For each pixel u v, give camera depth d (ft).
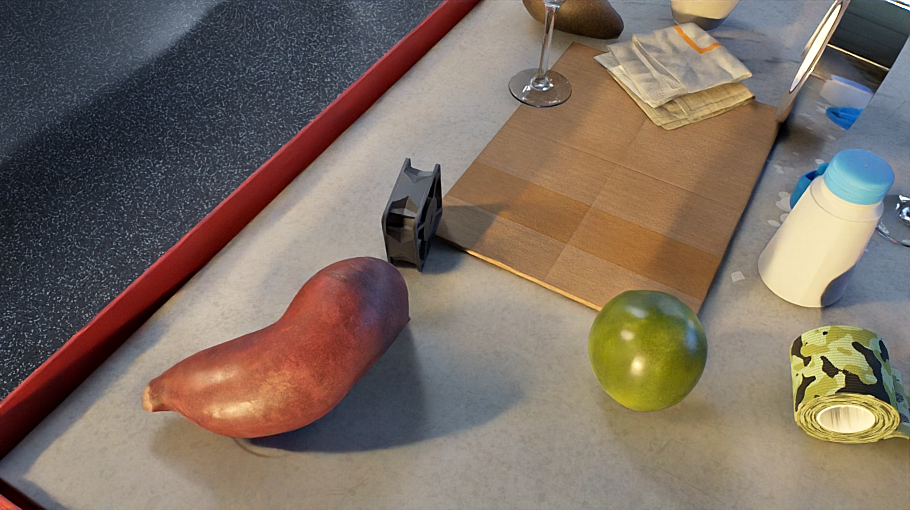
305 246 1.890
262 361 1.411
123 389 1.612
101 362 1.698
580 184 2.035
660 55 2.345
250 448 1.528
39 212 5.931
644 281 1.816
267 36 7.595
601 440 1.556
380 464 1.511
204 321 1.733
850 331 1.524
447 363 1.671
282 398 1.404
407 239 1.727
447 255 1.880
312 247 1.888
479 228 1.920
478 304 1.781
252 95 6.960
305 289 1.479
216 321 1.733
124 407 1.584
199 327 1.722
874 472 1.521
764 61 2.458
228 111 6.801
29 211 5.936
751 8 2.670
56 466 1.495
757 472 1.516
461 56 2.443
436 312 1.763
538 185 2.029
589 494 1.479
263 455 1.519
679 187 2.035
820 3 2.702
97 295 5.405
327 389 1.430
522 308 1.776
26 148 6.420
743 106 2.273
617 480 1.499
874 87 1.894
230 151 6.447
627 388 1.484
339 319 1.428
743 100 2.258
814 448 1.553
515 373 1.658
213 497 1.460
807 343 1.558
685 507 1.465
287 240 1.902
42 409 1.591
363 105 2.285
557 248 1.881
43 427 1.550
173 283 1.813
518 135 2.163
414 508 1.453
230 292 1.790
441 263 1.862
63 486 1.468
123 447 1.524
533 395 1.622
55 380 1.590
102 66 7.208
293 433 1.552
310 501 1.458
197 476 1.487
